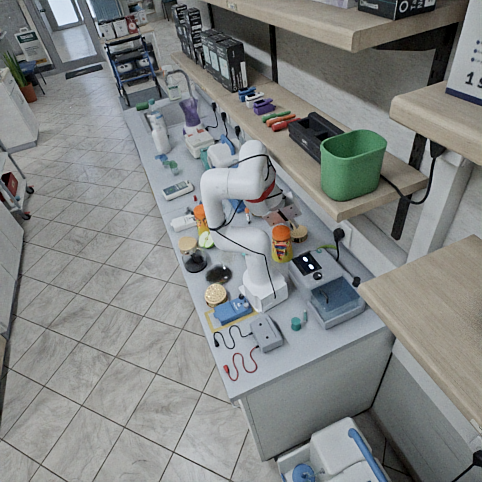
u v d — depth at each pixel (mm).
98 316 2351
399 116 404
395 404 1357
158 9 10020
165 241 2821
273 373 960
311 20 570
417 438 1281
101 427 1801
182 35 1708
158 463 1637
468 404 476
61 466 1689
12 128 4401
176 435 1719
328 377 1132
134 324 2258
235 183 843
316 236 1330
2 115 4273
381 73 807
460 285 617
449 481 1167
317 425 1445
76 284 2608
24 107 4562
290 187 1566
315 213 1286
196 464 1612
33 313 2457
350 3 585
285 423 1267
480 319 564
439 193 707
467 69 357
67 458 1712
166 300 2367
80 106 5577
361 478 996
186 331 2160
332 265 1088
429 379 981
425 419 1176
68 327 2319
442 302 598
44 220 3309
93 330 2271
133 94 5265
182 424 1753
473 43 342
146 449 1691
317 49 1014
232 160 1476
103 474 1637
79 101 5770
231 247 998
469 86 362
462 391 489
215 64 1370
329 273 1067
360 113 932
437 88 404
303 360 975
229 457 1613
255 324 1038
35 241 3083
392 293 627
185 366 1987
